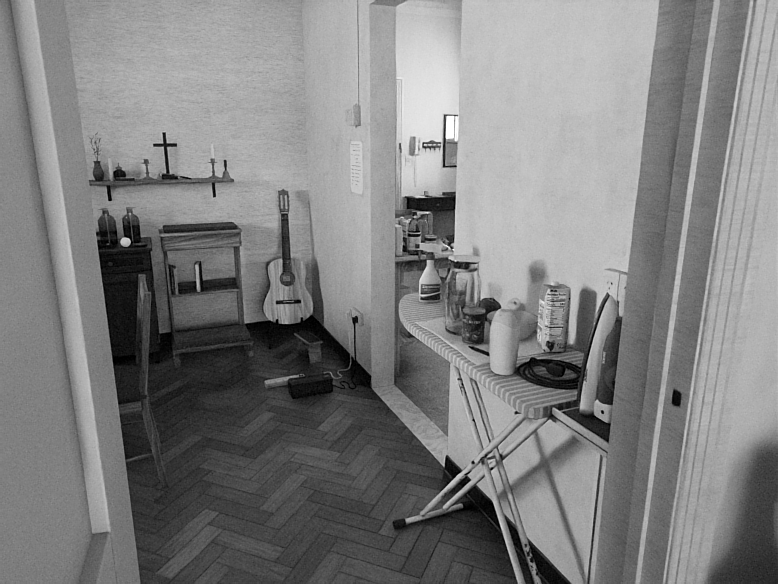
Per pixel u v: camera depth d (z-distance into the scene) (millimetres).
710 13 787
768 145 808
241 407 3228
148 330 2298
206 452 2768
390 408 3218
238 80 4007
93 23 3604
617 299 1505
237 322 4414
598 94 1540
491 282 2119
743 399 946
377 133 3109
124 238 3621
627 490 1034
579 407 1338
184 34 3812
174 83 3857
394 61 3051
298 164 4308
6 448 274
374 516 2303
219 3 3849
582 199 1635
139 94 3793
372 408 3217
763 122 793
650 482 974
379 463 2676
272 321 4298
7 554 266
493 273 2101
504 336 1448
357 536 2188
